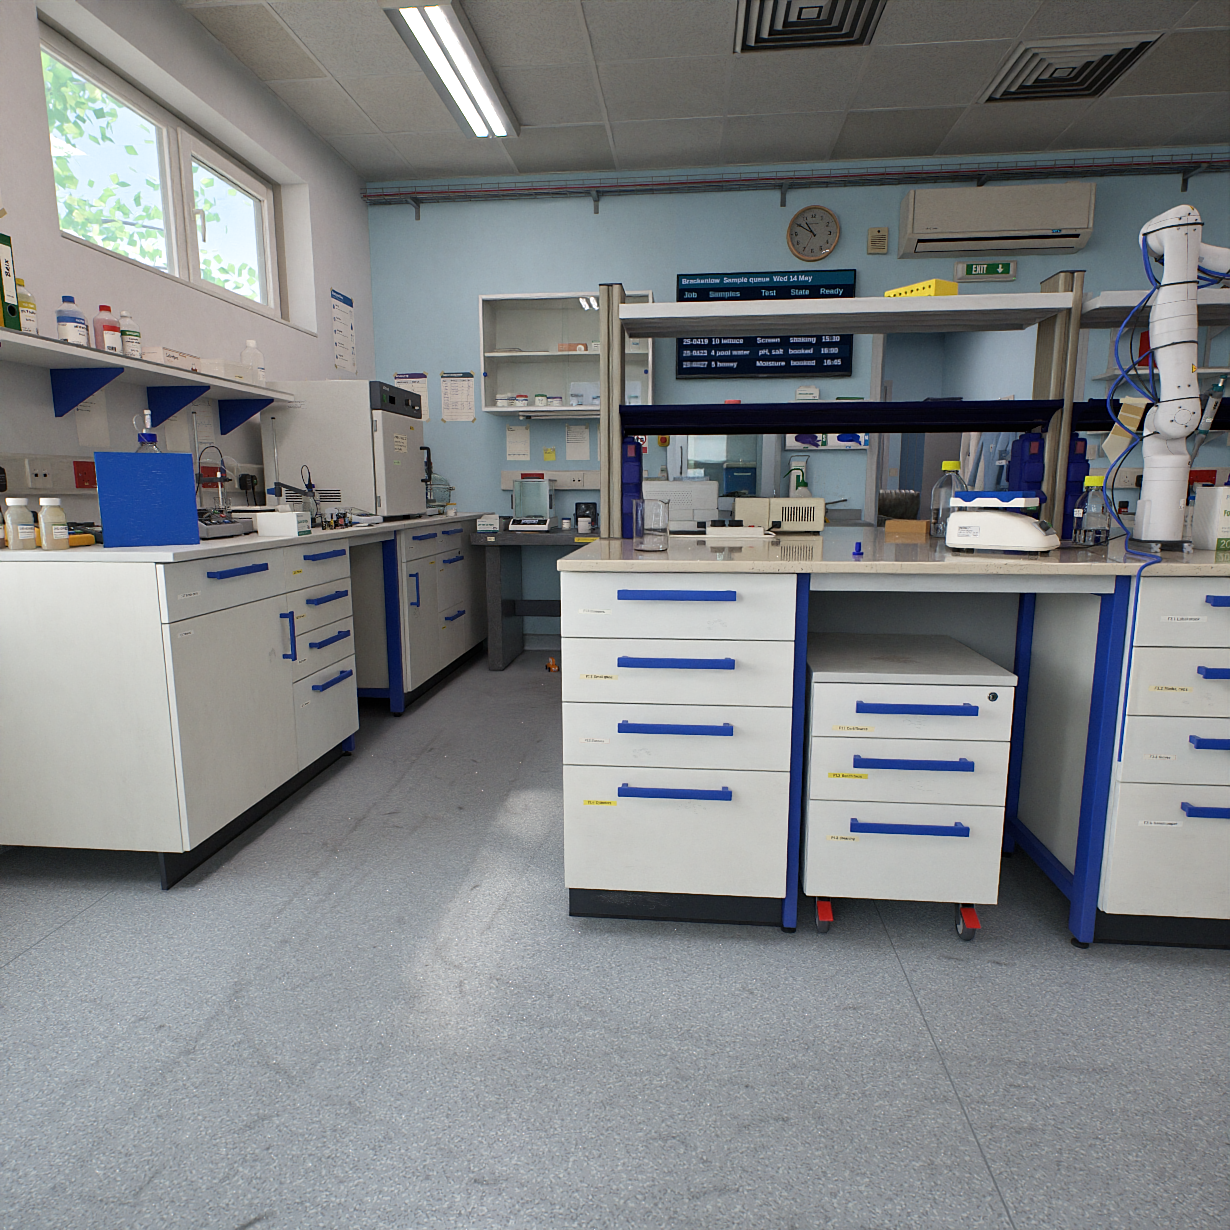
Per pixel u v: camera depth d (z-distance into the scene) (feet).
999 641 7.396
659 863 6.235
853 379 15.996
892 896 6.140
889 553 6.262
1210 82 12.410
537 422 16.761
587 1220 3.894
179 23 10.411
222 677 7.459
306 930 6.454
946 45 11.342
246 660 7.857
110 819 7.039
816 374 15.846
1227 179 14.776
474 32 10.986
